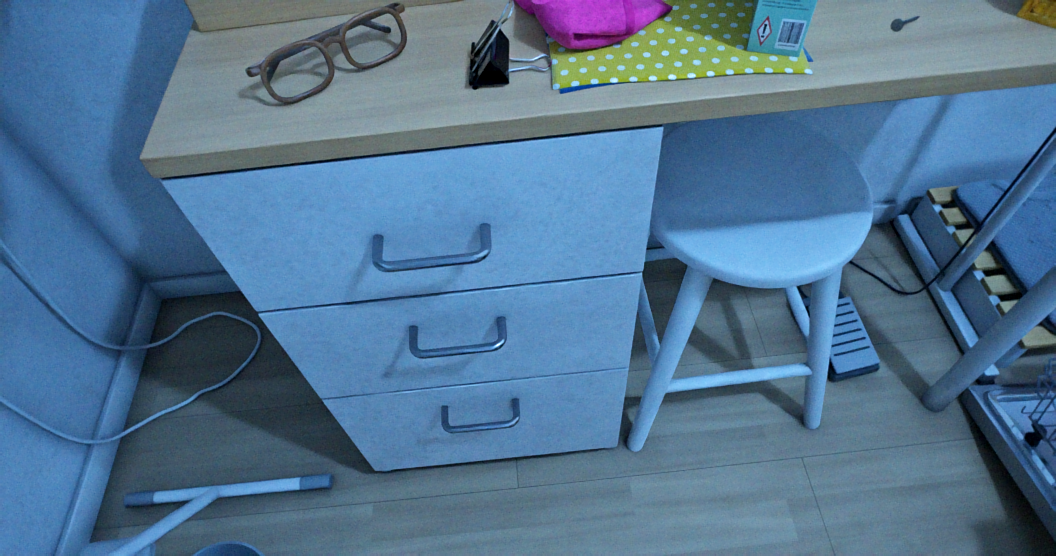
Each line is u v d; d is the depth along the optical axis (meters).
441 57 0.523
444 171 0.514
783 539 0.986
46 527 0.980
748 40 0.495
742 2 0.539
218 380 1.219
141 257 1.247
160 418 1.179
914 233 1.276
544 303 0.680
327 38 0.491
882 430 1.076
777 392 1.130
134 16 0.852
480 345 0.674
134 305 1.261
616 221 0.581
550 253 0.611
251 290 0.620
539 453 1.030
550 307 0.687
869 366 1.127
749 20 0.523
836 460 1.052
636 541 1.000
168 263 1.268
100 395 1.134
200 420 1.172
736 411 1.114
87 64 0.903
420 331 0.704
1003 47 0.485
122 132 1.003
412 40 0.540
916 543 0.969
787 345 1.182
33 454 0.970
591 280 0.653
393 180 0.517
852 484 1.028
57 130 0.990
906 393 1.112
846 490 1.023
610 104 0.475
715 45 0.506
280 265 0.593
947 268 1.201
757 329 1.207
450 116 0.479
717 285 1.271
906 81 0.475
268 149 0.478
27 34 0.860
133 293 1.262
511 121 0.476
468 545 1.013
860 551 0.968
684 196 0.819
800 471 1.046
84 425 1.086
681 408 1.124
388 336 0.707
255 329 1.275
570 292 0.667
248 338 1.270
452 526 1.032
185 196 0.512
